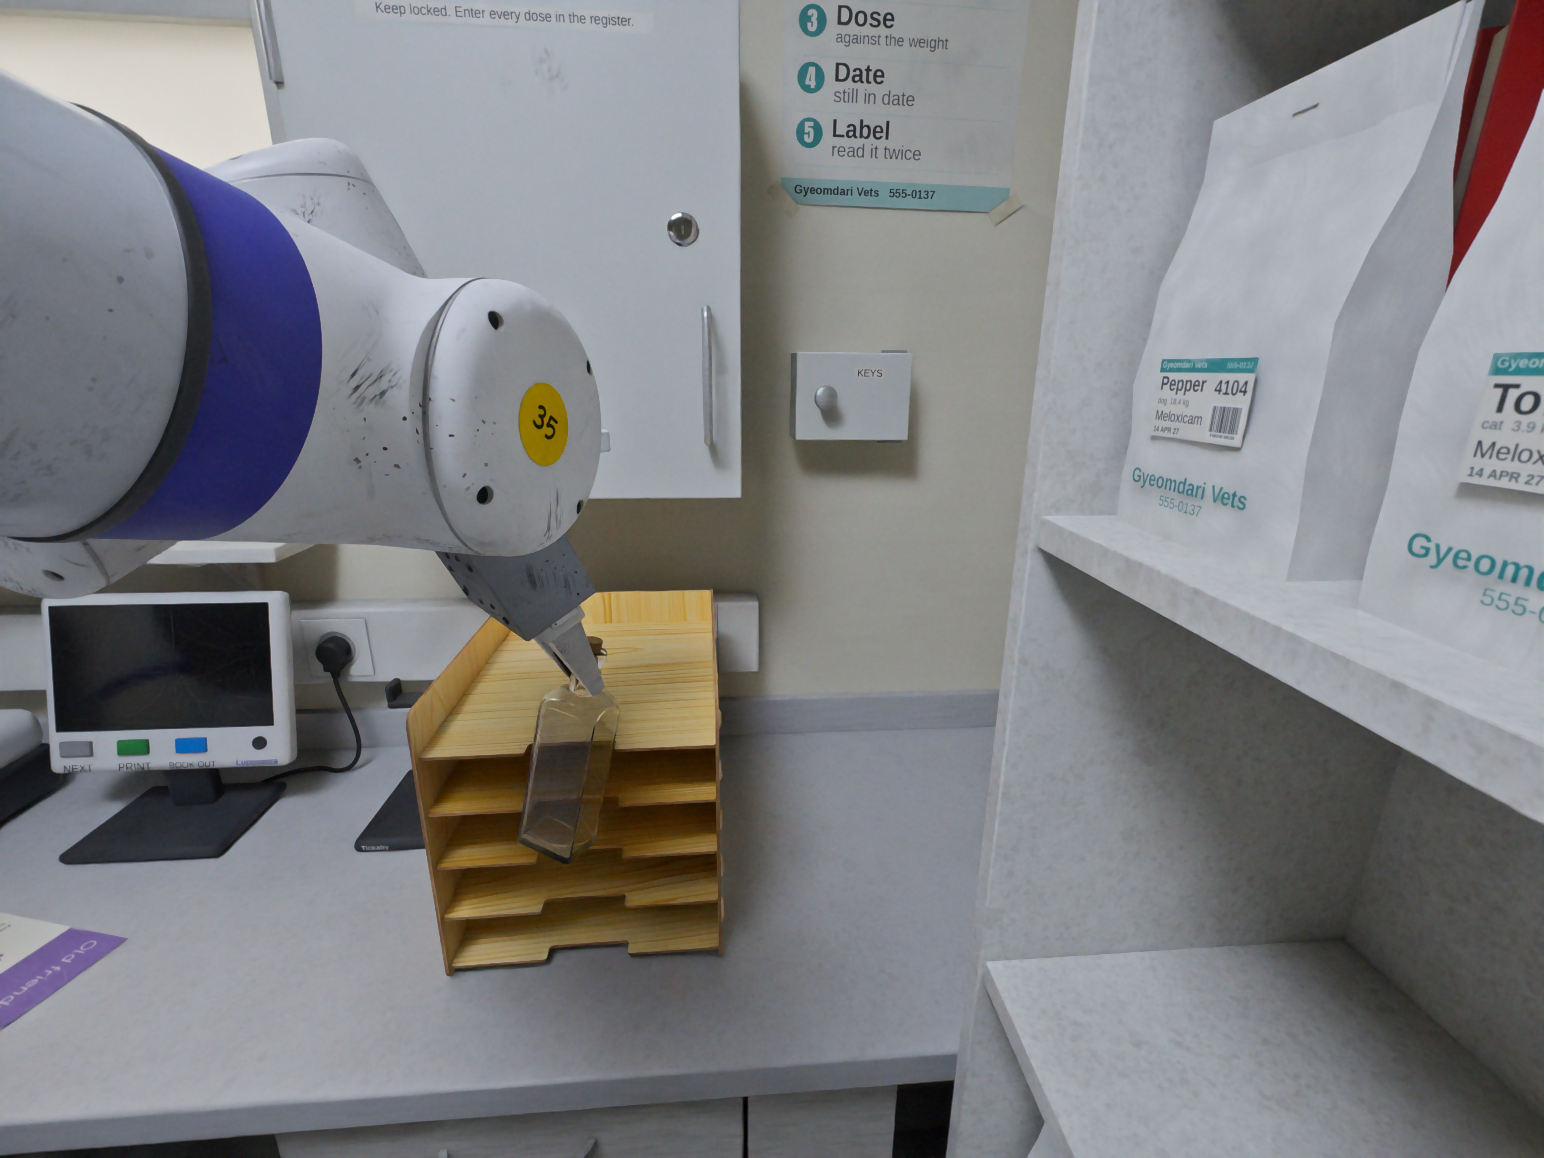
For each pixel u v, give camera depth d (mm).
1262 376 272
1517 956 389
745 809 892
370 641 946
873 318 926
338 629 933
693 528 988
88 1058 564
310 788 925
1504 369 185
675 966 657
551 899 647
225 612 821
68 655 809
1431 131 225
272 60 606
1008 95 862
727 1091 569
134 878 761
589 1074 556
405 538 242
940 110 859
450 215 658
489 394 222
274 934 688
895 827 860
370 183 367
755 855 808
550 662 763
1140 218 344
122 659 814
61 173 127
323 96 622
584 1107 560
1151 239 347
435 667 965
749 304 908
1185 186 342
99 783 931
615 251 679
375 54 616
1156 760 439
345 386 182
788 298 910
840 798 917
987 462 997
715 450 743
